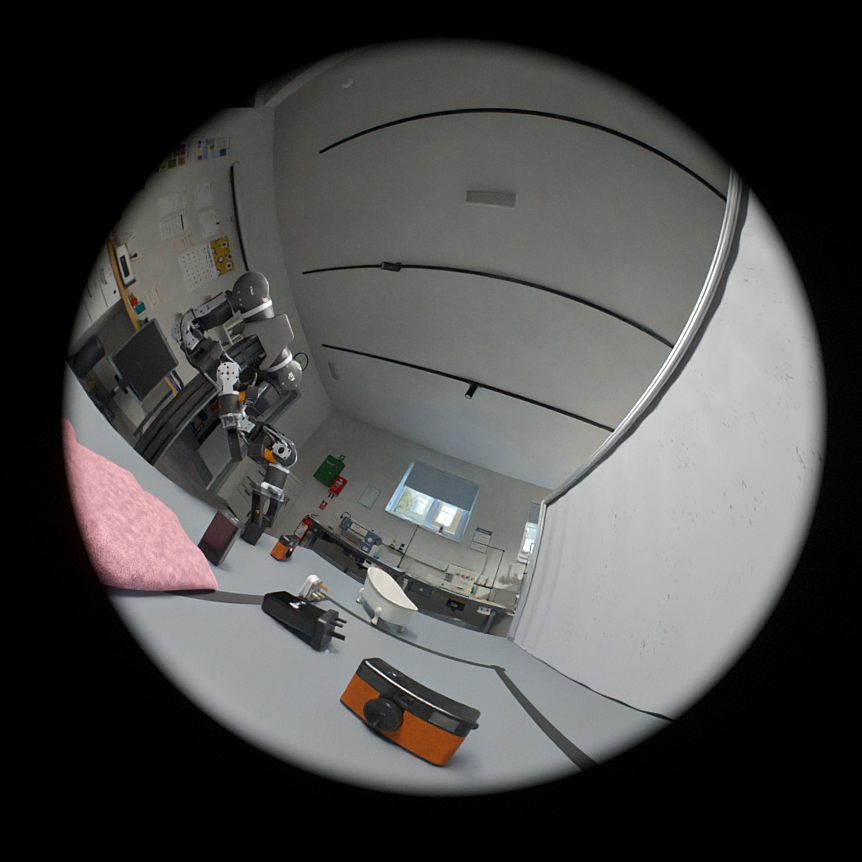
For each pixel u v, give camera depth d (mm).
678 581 119
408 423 3068
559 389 1737
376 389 2789
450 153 671
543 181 666
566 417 1910
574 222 793
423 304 1672
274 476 383
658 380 308
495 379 1958
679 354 248
